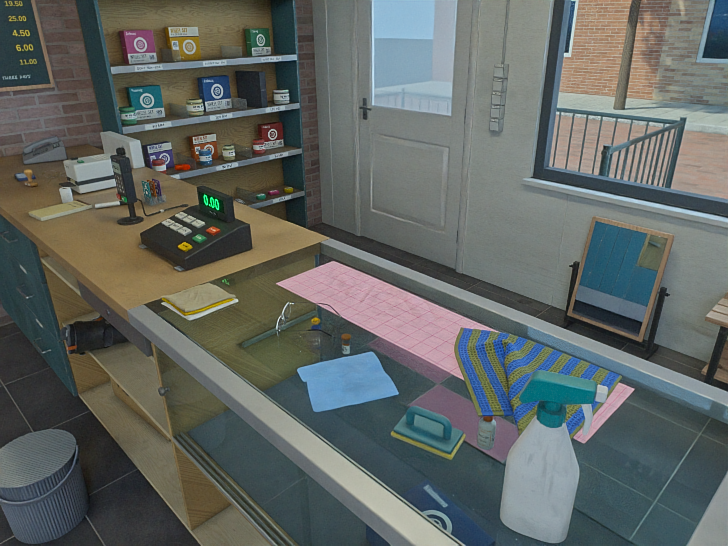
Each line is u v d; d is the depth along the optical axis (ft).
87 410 8.182
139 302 4.645
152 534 6.202
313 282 4.947
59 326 7.470
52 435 6.396
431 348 3.945
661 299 8.772
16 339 10.027
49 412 8.150
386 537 2.641
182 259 5.187
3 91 9.357
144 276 5.113
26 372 9.083
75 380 7.818
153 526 6.300
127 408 7.611
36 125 9.902
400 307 4.505
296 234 6.056
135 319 4.428
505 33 9.859
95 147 10.293
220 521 5.885
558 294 10.773
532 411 3.262
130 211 6.457
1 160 9.421
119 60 10.499
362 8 12.154
